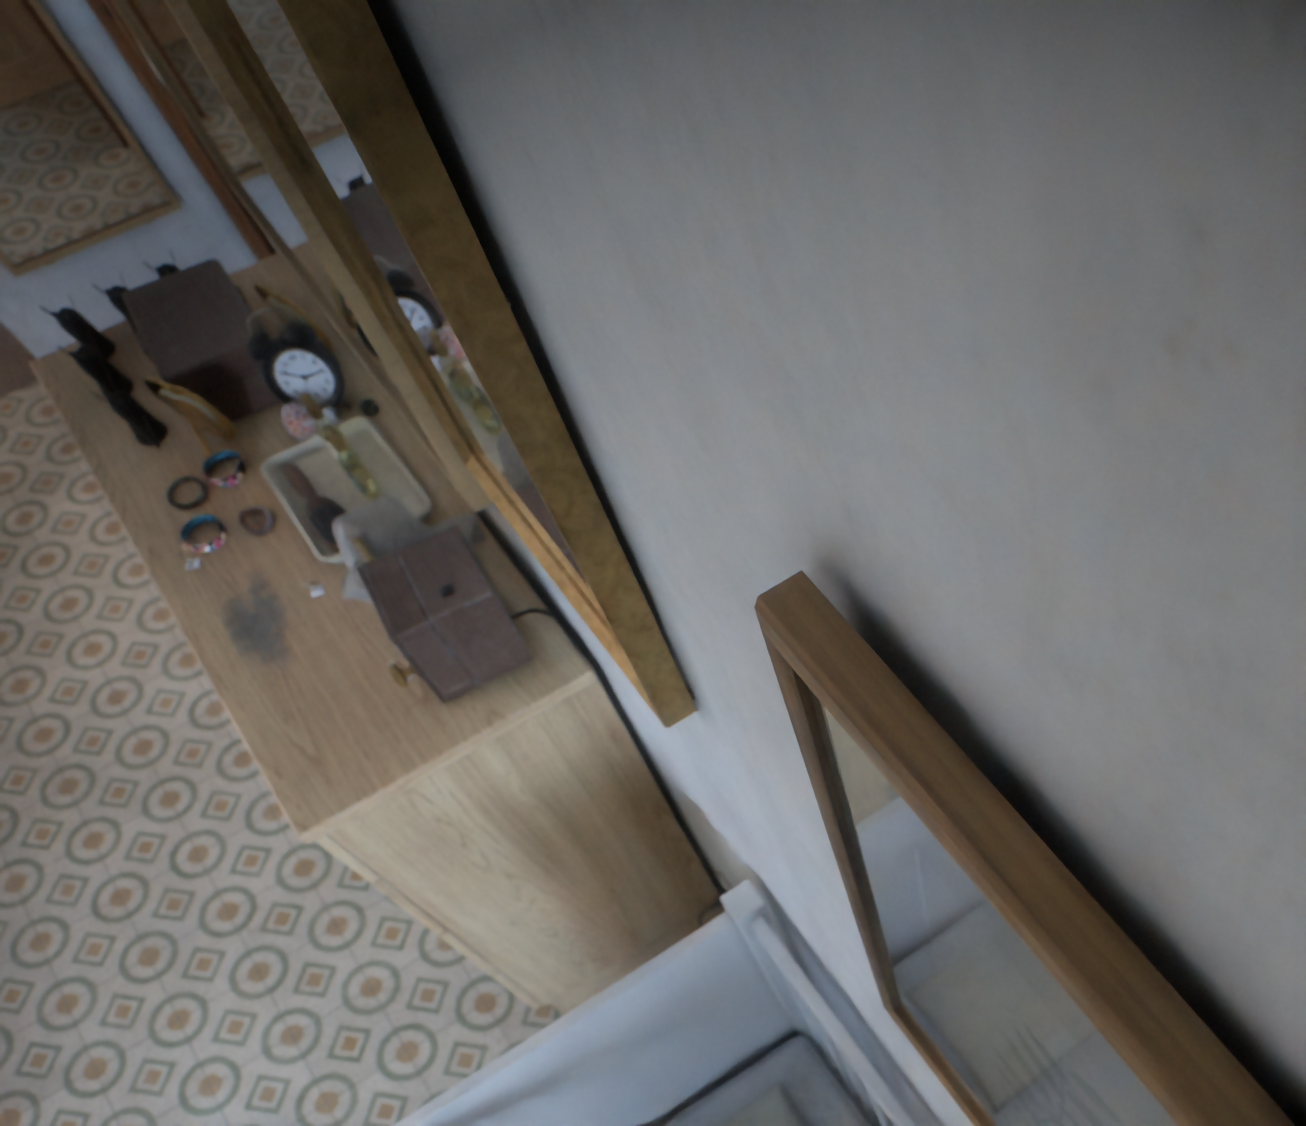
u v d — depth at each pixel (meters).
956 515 0.285
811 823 0.790
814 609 0.385
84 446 1.699
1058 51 0.162
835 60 0.211
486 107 0.421
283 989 2.331
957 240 0.212
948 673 0.361
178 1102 2.235
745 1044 1.802
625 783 1.779
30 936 2.395
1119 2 0.148
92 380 1.758
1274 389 0.166
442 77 0.448
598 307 0.456
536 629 1.535
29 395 3.078
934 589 0.328
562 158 0.382
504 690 1.494
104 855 2.473
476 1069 2.249
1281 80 0.135
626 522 0.698
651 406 0.478
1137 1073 0.322
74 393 1.747
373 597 1.376
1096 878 0.358
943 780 0.356
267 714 1.487
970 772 0.357
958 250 0.214
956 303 0.226
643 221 0.351
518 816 1.676
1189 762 0.258
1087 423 0.212
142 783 2.548
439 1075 2.246
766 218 0.276
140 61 2.465
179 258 3.035
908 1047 1.121
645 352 0.437
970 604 0.312
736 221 0.292
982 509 0.271
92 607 2.764
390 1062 2.259
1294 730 0.214
